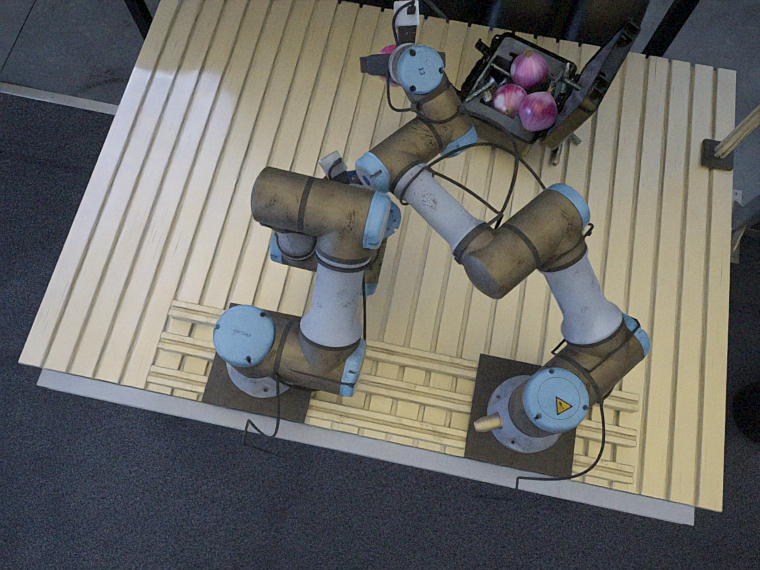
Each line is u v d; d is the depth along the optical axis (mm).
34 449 1883
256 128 1285
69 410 1921
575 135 1264
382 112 1289
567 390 872
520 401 904
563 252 817
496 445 1047
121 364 1117
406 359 1097
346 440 1084
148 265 1176
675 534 1836
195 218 1207
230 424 1090
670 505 1059
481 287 804
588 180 1256
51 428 1903
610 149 1269
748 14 2432
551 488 1065
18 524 1817
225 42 1336
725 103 1307
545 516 1846
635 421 1099
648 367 1138
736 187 2195
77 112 2249
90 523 1821
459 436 1058
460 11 1688
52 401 1929
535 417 873
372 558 1803
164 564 1790
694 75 1328
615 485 1065
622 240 1206
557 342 1141
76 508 1833
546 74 1211
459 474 1070
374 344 1104
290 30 1348
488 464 1075
